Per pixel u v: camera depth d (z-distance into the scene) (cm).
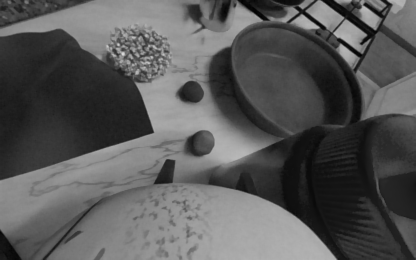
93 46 27.6
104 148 21.9
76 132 21.7
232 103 29.5
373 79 201.7
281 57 36.1
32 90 21.7
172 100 27.0
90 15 30.0
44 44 25.4
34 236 17.1
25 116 21.0
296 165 6.1
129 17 31.9
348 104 29.1
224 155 25.3
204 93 29.0
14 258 15.7
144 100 25.9
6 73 22.6
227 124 27.6
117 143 22.3
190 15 36.2
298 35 33.0
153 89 27.0
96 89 23.6
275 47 34.6
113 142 22.3
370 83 196.8
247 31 28.7
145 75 27.7
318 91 34.6
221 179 15.9
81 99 23.1
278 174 6.6
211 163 24.4
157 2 35.4
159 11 34.5
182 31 33.7
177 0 37.2
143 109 24.9
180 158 23.6
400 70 225.1
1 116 20.5
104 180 20.5
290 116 30.2
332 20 59.5
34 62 23.9
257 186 8.2
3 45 24.0
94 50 27.3
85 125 22.3
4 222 17.0
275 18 51.5
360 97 28.1
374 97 182.8
